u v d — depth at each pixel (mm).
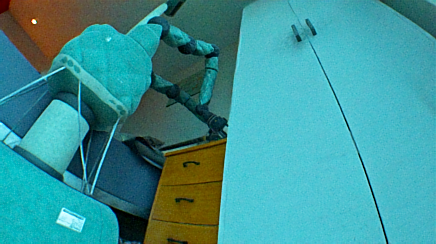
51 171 274
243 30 1234
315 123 472
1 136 281
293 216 317
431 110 308
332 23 765
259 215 351
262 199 381
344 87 503
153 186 797
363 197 276
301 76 635
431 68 371
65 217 189
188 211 525
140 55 628
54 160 297
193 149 749
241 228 341
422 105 330
